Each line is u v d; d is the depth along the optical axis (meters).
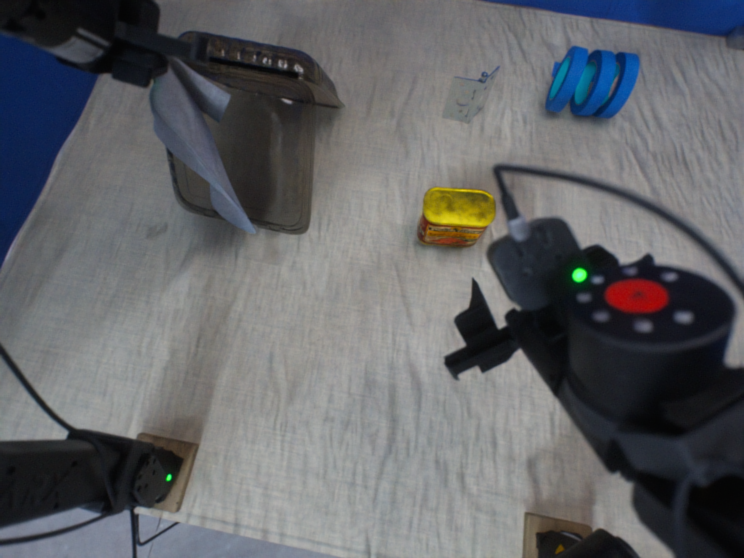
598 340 0.167
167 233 0.609
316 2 0.770
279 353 0.552
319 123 0.678
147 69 0.289
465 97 0.632
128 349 0.551
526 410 0.532
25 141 0.591
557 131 0.679
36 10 0.213
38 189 0.622
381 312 0.573
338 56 0.727
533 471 0.508
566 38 0.748
